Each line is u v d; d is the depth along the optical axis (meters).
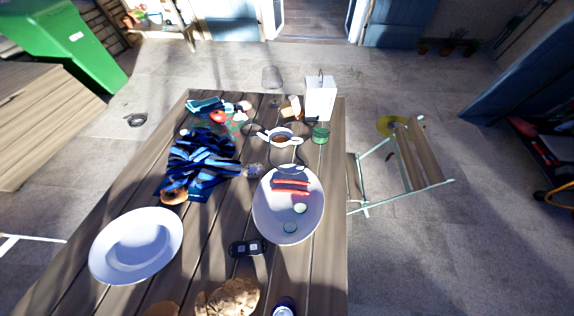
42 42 1.680
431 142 1.837
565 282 1.180
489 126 1.947
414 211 1.441
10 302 1.124
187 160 0.818
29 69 1.624
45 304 0.549
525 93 1.770
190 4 2.672
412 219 1.406
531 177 1.612
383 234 1.345
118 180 0.785
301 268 0.601
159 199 0.737
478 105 1.885
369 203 1.479
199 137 0.889
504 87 1.705
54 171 1.649
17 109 1.473
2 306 1.113
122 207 0.718
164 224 0.670
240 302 0.486
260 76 2.493
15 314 0.536
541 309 1.103
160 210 0.687
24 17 1.486
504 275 1.201
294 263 0.609
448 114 2.067
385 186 1.564
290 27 3.388
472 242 1.314
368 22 2.689
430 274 1.205
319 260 0.614
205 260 0.615
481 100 1.825
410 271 1.214
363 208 1.087
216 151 0.781
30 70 1.615
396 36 2.747
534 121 1.762
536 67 1.525
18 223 1.391
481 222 1.393
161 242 0.641
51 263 0.610
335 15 3.714
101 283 0.579
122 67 2.622
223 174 0.768
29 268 1.225
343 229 0.671
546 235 1.340
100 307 0.545
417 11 2.455
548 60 1.472
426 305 1.114
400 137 0.936
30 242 1.316
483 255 1.267
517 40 2.427
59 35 1.683
